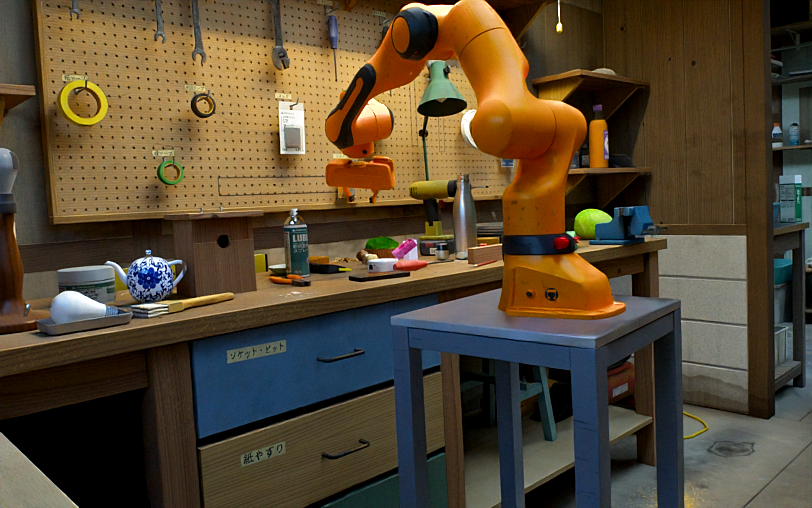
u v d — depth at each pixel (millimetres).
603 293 1123
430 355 1578
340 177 1841
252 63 1859
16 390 997
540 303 1143
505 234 1198
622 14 3134
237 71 1827
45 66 1490
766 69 2717
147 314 1170
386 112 1676
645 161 3112
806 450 2469
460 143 2466
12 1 1478
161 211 1680
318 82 2015
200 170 1756
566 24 2994
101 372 1083
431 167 2361
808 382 3294
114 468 1478
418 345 1159
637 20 3083
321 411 1359
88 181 1564
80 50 1547
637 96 3113
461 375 2541
